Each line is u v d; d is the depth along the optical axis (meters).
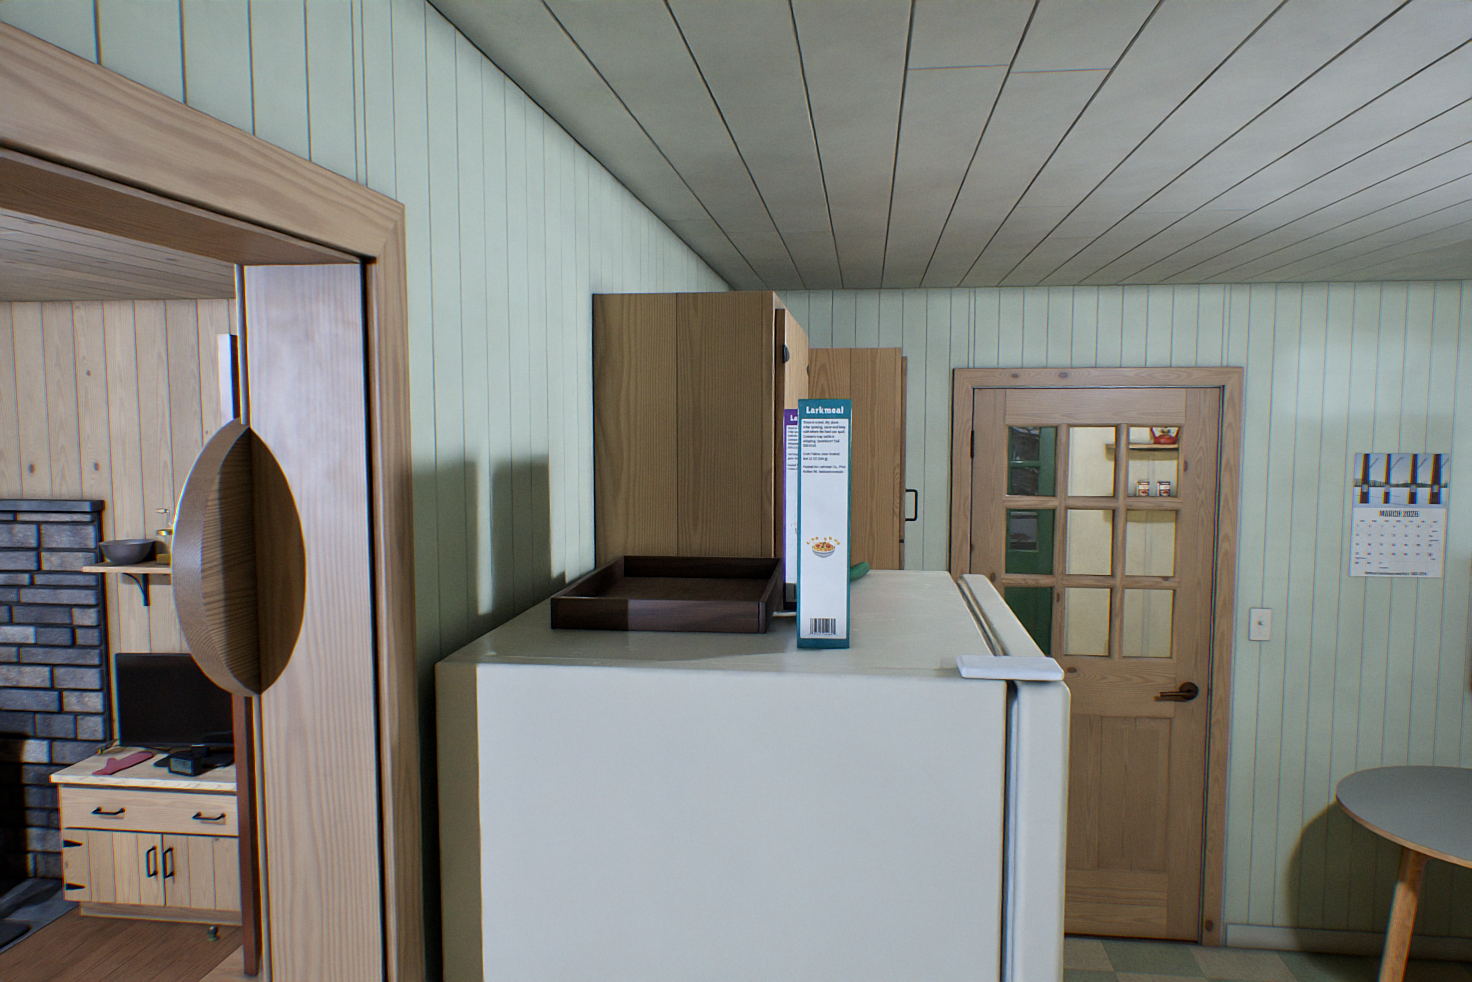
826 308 3.835
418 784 1.115
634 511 1.875
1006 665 1.070
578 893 1.135
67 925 4.000
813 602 1.199
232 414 3.198
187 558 0.964
